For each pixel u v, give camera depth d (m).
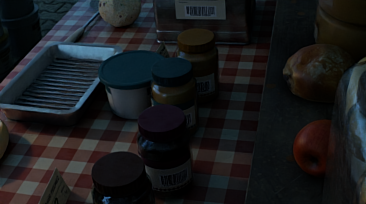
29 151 0.929
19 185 0.851
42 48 1.280
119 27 1.350
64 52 1.197
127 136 0.947
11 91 1.046
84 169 0.876
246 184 0.817
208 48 0.959
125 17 1.306
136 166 0.669
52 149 0.929
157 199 0.803
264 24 1.303
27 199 0.821
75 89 1.095
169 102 0.878
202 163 0.868
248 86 1.062
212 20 1.195
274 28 0.881
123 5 1.297
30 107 0.971
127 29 1.336
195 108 0.915
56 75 1.153
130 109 0.973
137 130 0.961
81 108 0.993
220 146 0.903
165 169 0.760
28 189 0.842
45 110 0.959
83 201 0.810
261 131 0.640
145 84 0.934
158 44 1.251
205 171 0.851
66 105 1.045
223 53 1.189
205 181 0.830
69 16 1.438
